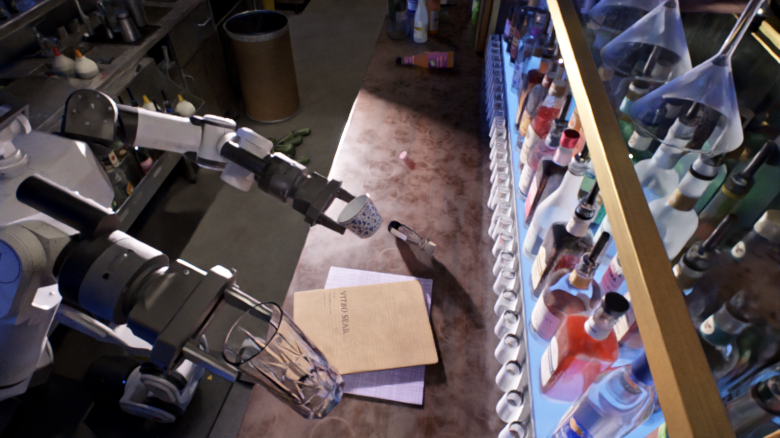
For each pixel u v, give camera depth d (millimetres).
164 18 2387
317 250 1116
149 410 1519
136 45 2165
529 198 993
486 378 887
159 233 2512
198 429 1623
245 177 907
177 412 1547
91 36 2202
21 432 1775
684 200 607
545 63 1132
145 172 1948
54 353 2009
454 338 948
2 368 527
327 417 835
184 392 1369
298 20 4521
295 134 3109
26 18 1948
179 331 451
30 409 1783
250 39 2800
